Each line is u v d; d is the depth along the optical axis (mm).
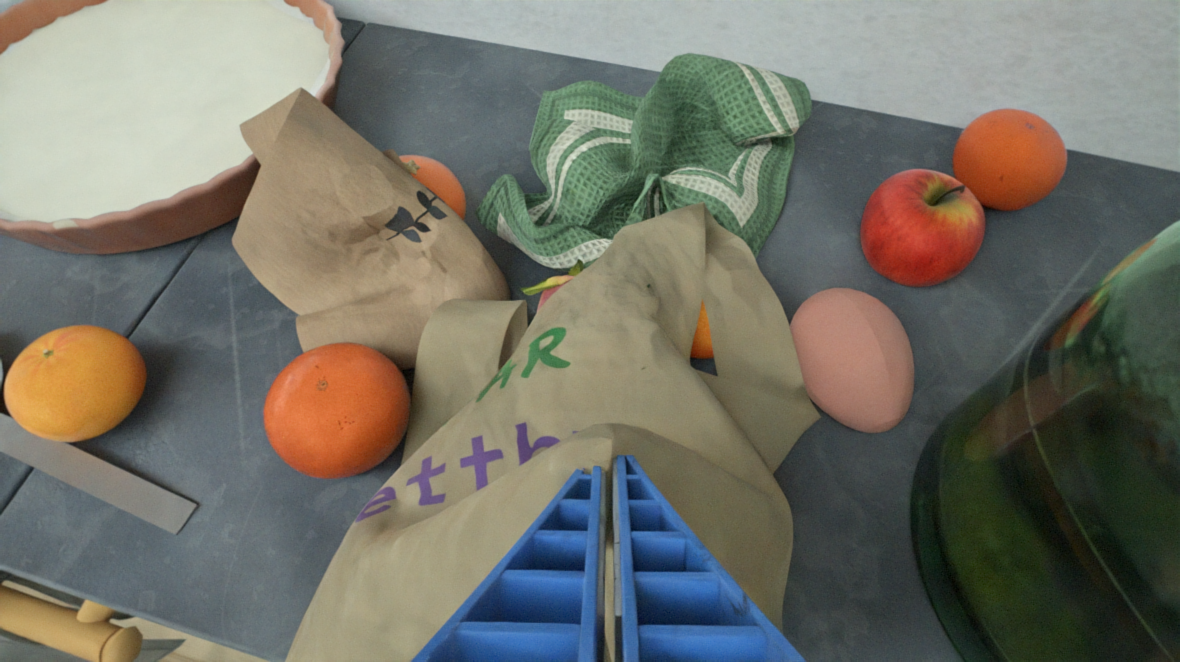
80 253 391
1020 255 414
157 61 446
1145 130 449
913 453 338
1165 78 417
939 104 476
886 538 314
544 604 99
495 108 480
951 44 437
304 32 467
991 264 409
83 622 372
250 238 356
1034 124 396
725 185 394
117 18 474
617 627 90
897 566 307
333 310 345
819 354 316
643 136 391
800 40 463
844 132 474
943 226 349
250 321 374
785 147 454
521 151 455
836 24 447
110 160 392
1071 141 472
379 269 363
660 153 418
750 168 428
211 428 338
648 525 127
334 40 441
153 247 395
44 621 370
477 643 85
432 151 454
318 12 465
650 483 137
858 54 461
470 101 484
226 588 295
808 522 318
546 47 521
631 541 111
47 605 379
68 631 368
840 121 481
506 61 511
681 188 399
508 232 391
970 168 408
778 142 456
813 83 489
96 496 308
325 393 286
